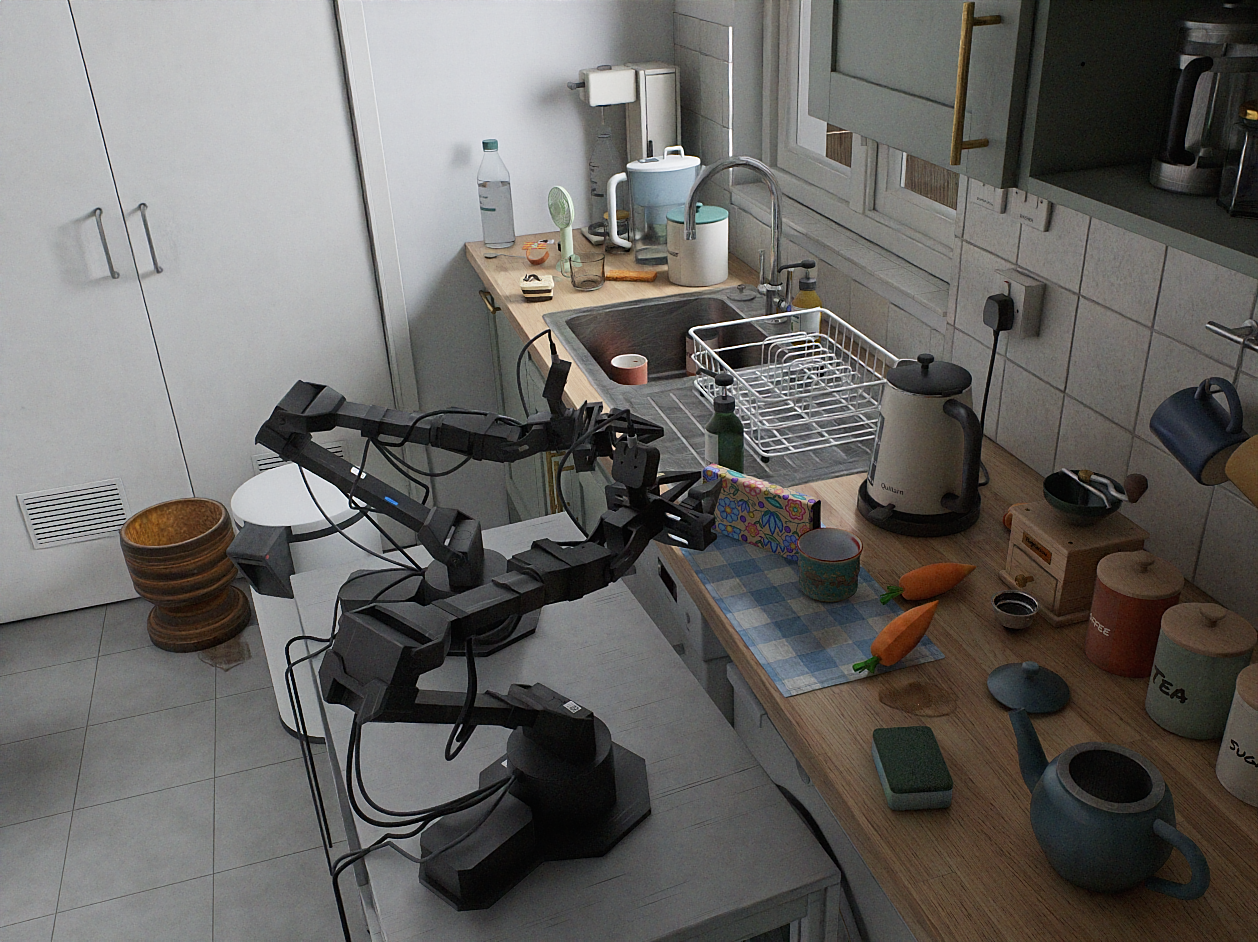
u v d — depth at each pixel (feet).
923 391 5.204
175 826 8.117
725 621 4.906
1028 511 4.894
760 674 4.575
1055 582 4.730
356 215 9.795
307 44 9.098
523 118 9.860
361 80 9.287
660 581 6.087
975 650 4.655
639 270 9.259
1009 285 5.681
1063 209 5.376
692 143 9.958
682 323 8.659
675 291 8.762
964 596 4.997
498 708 3.955
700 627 5.527
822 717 4.330
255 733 8.974
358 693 3.457
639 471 4.208
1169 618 4.124
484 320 10.556
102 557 10.444
